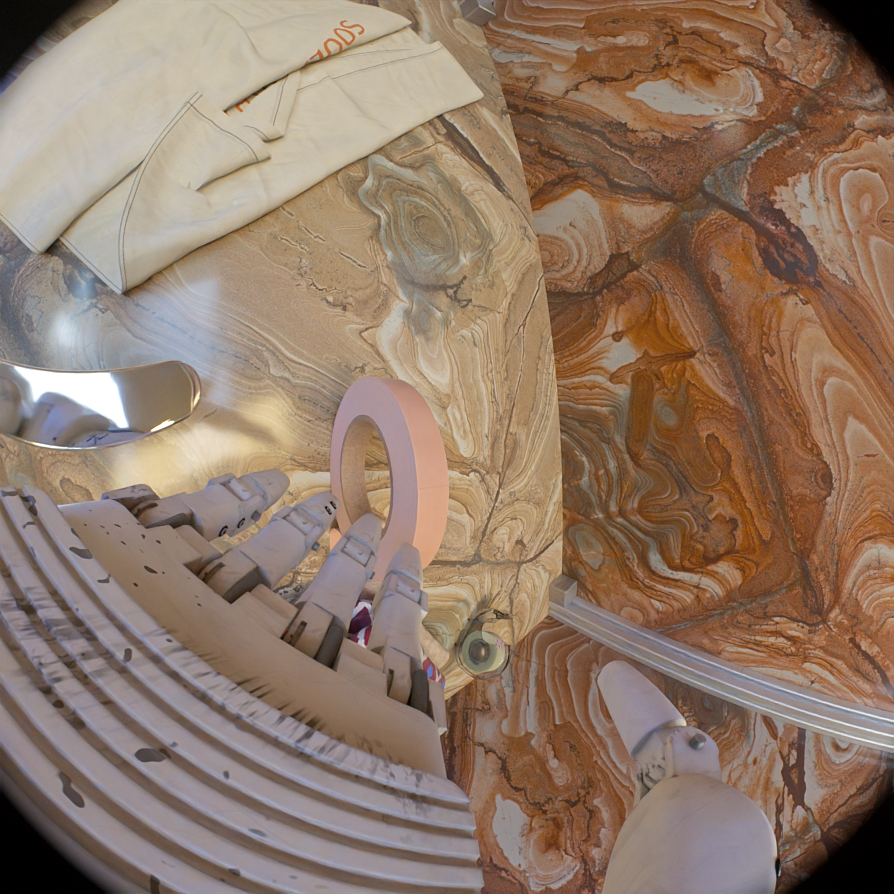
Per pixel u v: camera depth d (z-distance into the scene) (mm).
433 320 302
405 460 167
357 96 200
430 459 165
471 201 306
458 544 365
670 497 345
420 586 109
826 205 115
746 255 199
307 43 140
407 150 249
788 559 227
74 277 114
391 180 248
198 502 66
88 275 121
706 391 279
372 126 210
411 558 122
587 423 416
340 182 221
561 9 173
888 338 107
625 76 190
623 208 277
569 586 499
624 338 338
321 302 236
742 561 277
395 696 51
